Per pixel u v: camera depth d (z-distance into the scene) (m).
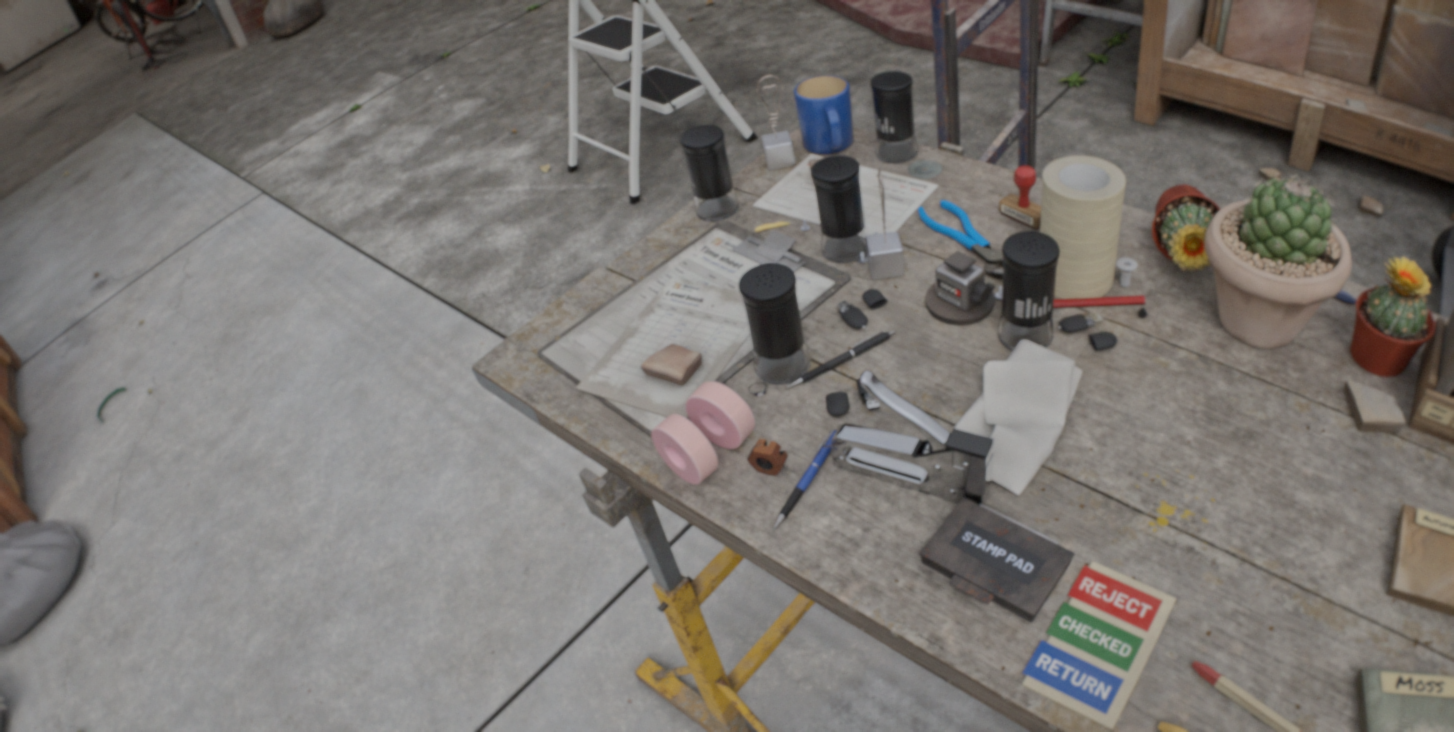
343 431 2.216
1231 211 0.852
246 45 5.330
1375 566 0.653
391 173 3.282
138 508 2.141
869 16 3.419
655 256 1.159
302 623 1.778
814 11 3.708
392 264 2.775
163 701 1.670
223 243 3.174
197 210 3.473
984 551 0.733
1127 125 2.644
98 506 2.177
